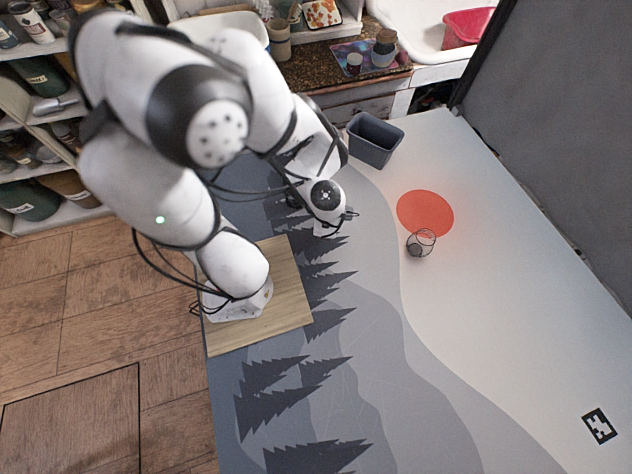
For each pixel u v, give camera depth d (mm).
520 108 996
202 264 505
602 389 747
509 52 968
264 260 525
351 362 771
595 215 859
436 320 828
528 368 769
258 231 962
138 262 1800
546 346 797
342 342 795
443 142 1174
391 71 1313
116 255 1821
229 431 694
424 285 878
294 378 751
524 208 1021
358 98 1427
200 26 1150
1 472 1299
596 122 795
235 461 666
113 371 1503
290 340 796
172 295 1701
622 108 734
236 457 670
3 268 1769
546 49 860
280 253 912
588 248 914
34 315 1635
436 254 929
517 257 928
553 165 947
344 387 742
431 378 755
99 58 240
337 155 615
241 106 258
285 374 755
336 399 729
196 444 1357
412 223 985
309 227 972
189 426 1391
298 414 713
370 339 800
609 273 862
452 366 770
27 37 1101
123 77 232
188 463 1322
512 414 718
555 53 838
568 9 783
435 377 756
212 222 416
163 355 1542
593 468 668
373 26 1501
